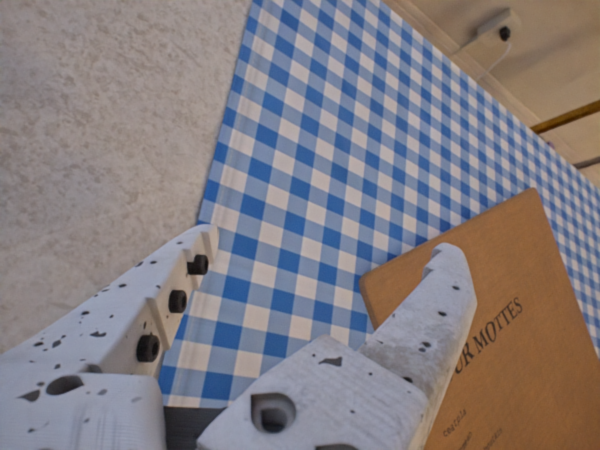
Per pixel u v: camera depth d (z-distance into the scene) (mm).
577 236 345
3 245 108
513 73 1523
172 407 55
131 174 133
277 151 170
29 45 123
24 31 123
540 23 1313
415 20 1355
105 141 130
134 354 80
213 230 116
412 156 227
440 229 228
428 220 223
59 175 120
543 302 274
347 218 186
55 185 119
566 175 361
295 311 158
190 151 147
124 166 132
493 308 235
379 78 225
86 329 76
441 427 187
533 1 1246
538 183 321
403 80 239
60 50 128
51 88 124
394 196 210
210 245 114
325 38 205
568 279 305
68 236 118
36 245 113
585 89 1548
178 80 151
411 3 1304
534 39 1372
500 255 253
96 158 127
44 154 119
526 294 262
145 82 143
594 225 376
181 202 141
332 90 199
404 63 244
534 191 304
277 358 149
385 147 215
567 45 1376
